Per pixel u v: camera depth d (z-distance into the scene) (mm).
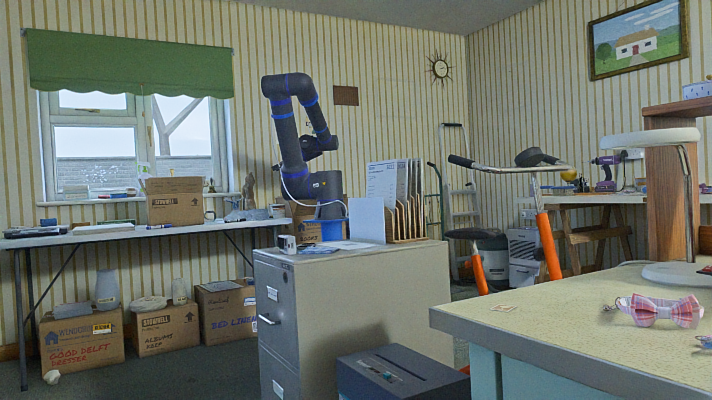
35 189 2943
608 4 3413
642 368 422
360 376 1265
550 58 3862
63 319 2580
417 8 3903
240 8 3586
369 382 1224
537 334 530
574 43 3666
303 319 1411
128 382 2412
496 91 4387
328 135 2903
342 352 1474
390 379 1211
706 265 742
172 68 3292
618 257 3457
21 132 2911
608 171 3135
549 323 568
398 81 4290
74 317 2610
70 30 3043
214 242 3474
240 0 3547
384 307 1552
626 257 3307
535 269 3646
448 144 4569
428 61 4460
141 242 3235
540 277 3213
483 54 4502
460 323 618
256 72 3643
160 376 2470
